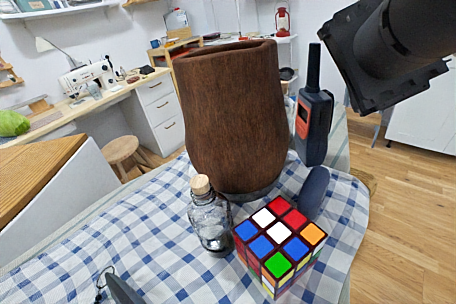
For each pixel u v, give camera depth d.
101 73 1.354
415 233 0.951
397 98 0.163
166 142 1.795
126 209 0.281
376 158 1.430
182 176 0.320
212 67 0.159
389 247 0.927
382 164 1.372
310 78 0.238
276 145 0.209
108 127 1.936
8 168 0.646
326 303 0.156
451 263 0.822
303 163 0.292
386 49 0.121
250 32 2.055
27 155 0.704
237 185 0.226
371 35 0.129
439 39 0.090
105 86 1.419
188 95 0.186
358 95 0.173
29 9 1.141
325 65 1.806
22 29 1.245
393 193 1.167
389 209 1.089
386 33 0.114
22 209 0.485
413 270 0.827
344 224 0.209
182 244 0.227
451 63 0.970
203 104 0.181
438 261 0.836
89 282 0.201
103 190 0.804
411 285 0.787
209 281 0.189
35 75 1.364
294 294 0.167
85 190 0.703
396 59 0.121
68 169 0.637
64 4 1.267
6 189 0.540
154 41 1.889
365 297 0.787
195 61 0.160
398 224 1.008
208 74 0.163
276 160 0.220
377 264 0.879
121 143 1.333
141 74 1.601
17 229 0.457
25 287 0.205
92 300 0.185
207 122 0.189
